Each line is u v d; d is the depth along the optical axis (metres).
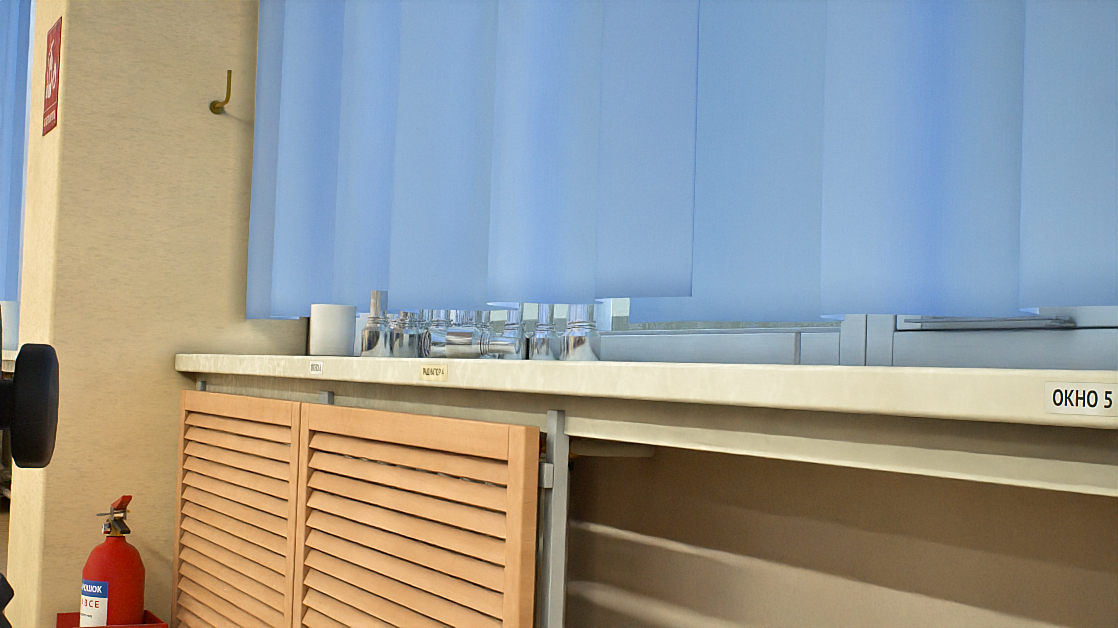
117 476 3.438
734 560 1.987
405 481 2.192
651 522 2.180
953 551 1.619
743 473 1.979
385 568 2.245
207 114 3.549
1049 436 1.146
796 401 1.347
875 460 1.326
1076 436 1.122
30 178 3.770
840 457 1.370
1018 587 1.532
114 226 3.447
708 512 2.048
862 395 1.265
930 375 1.191
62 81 3.407
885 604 1.714
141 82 3.481
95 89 3.434
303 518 2.587
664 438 1.644
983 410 1.136
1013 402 1.109
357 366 2.382
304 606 2.580
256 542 2.843
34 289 3.613
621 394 1.629
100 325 3.428
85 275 3.416
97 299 3.427
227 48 3.574
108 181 3.443
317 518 2.548
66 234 3.399
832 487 1.811
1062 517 1.485
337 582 2.452
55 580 3.373
